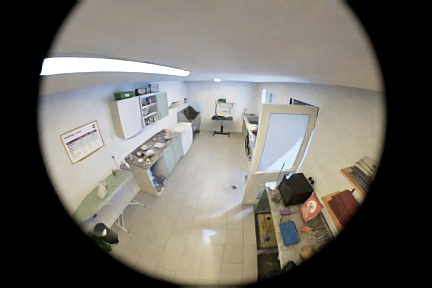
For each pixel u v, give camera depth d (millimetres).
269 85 2996
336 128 724
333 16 52
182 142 3116
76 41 78
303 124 1164
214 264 649
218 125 5103
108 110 1328
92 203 633
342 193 379
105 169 1166
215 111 4819
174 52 300
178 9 99
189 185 2208
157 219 1299
